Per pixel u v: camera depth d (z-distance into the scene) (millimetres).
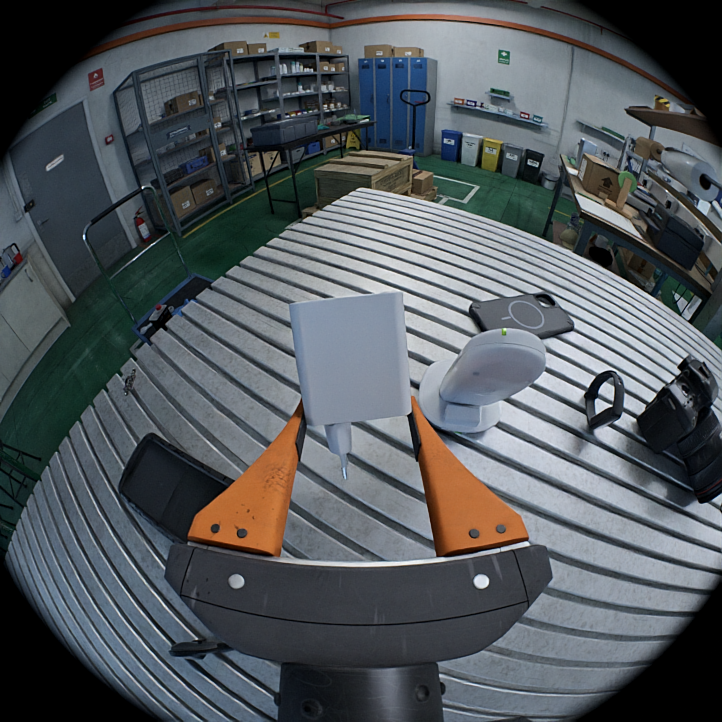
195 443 275
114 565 183
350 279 433
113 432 277
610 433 263
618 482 232
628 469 231
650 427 239
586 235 865
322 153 4312
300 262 468
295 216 2557
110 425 282
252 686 123
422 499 253
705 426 175
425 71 2791
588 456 250
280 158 3794
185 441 276
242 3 1414
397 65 2871
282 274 449
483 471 254
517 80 2505
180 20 1071
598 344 356
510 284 426
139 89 1190
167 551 200
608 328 367
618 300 413
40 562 134
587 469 252
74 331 1762
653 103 1349
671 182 1959
